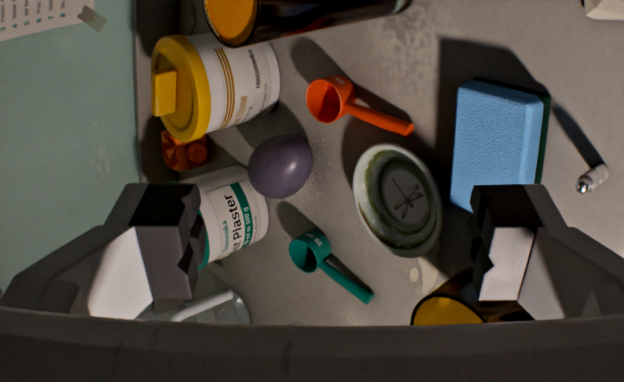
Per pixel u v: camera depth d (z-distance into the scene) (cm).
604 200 31.8
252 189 62.7
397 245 45.9
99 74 65.8
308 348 6.0
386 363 5.7
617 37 27.7
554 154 33.9
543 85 33.0
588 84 30.4
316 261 57.7
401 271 49.2
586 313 7.7
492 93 33.3
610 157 30.6
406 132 42.1
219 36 33.6
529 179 33.8
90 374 5.5
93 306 9.0
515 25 33.1
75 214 73.8
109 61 65.9
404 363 5.7
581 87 30.8
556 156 33.8
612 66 28.7
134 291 9.9
